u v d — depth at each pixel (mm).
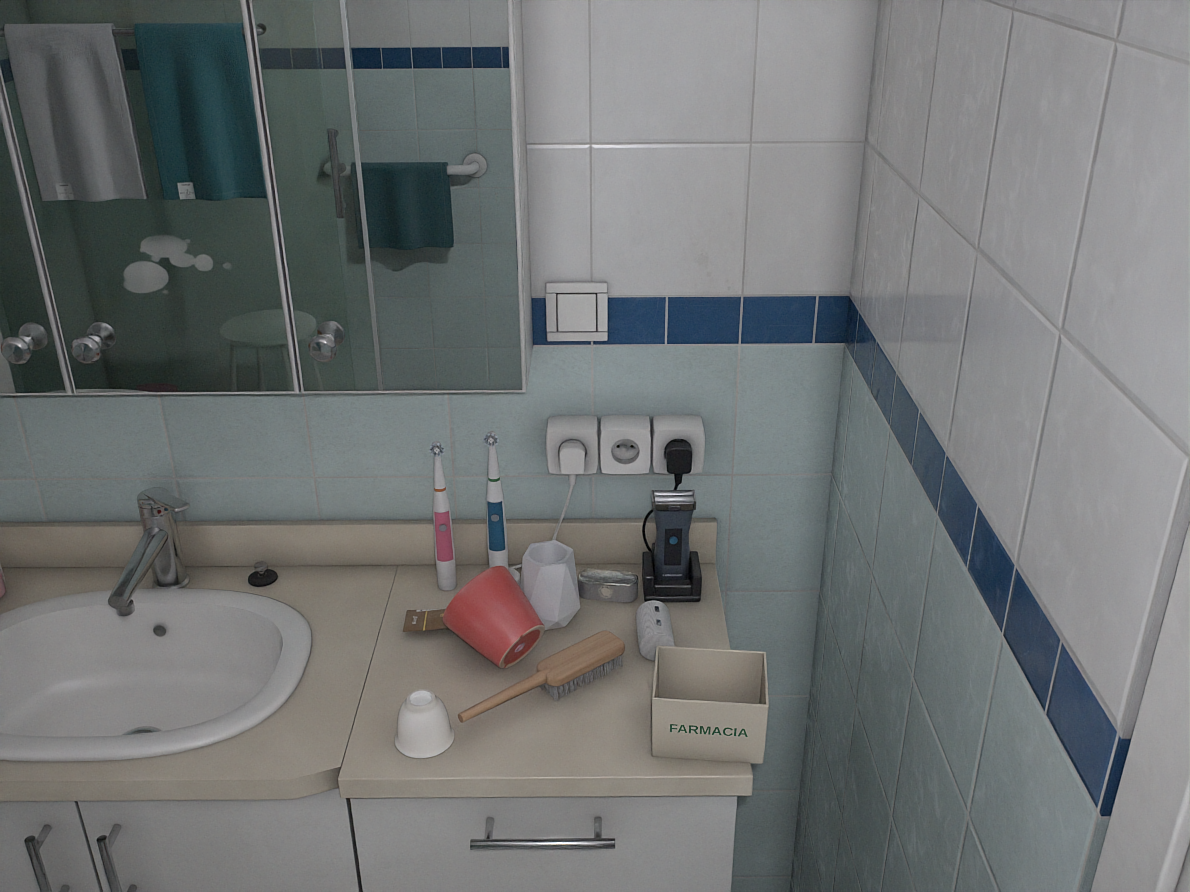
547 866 1380
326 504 1644
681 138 1410
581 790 1286
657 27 1351
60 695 1581
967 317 1026
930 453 1142
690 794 1289
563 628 1531
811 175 1431
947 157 1081
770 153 1418
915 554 1198
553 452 1558
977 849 1008
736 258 1480
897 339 1264
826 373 1554
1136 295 706
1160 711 671
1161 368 675
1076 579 796
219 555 1664
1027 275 883
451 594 1605
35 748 1308
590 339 1521
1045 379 849
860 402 1443
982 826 994
